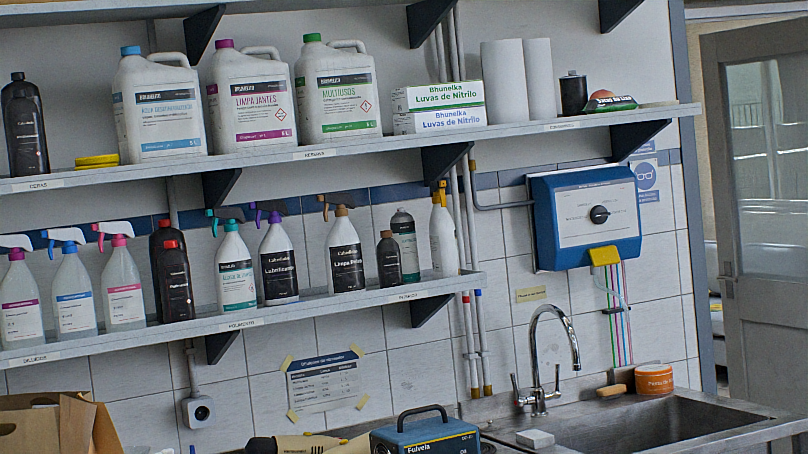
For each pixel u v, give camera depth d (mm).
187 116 3025
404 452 2916
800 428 3319
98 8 2845
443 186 3303
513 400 3698
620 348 3872
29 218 3118
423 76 3562
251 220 3362
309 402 3440
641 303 3901
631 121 3488
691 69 8792
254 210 3363
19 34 3096
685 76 3937
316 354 3450
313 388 3444
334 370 3469
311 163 3428
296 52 3400
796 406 4927
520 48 3394
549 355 3765
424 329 3587
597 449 3632
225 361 3342
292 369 3417
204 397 3274
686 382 3982
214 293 3323
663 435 3728
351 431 3483
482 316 3624
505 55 3369
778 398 5018
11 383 3112
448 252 3322
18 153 2862
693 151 3959
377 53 3501
